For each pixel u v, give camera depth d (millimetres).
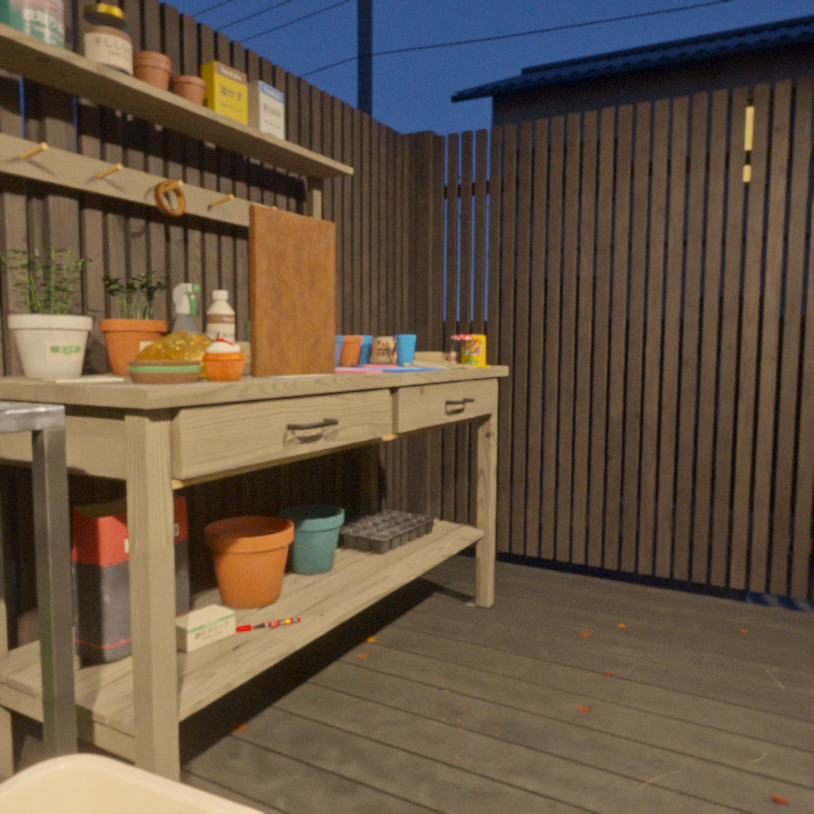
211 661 1367
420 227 2879
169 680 1120
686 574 2489
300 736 1573
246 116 1815
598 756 1504
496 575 2691
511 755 1504
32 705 1269
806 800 1361
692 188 2387
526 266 2695
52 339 1258
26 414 909
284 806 1335
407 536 2158
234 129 1721
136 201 1623
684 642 2088
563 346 2646
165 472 1093
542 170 2637
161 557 1094
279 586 1672
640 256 2487
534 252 2676
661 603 2405
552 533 2723
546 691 1785
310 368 1521
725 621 2251
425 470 2952
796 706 1717
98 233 1609
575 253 2599
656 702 1733
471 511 2887
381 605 2372
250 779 1417
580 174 2592
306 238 1488
